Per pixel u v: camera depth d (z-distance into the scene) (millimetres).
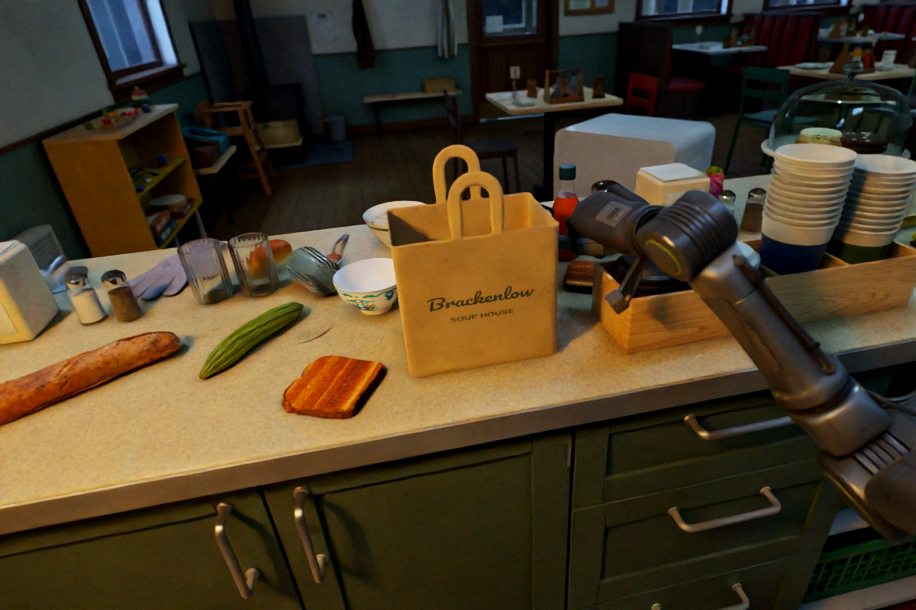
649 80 3696
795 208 701
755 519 891
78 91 2797
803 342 542
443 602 827
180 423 646
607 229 664
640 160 1983
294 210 4151
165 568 677
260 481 604
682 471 782
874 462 523
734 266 534
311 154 5736
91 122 2754
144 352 741
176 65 4230
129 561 659
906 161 737
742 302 538
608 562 864
